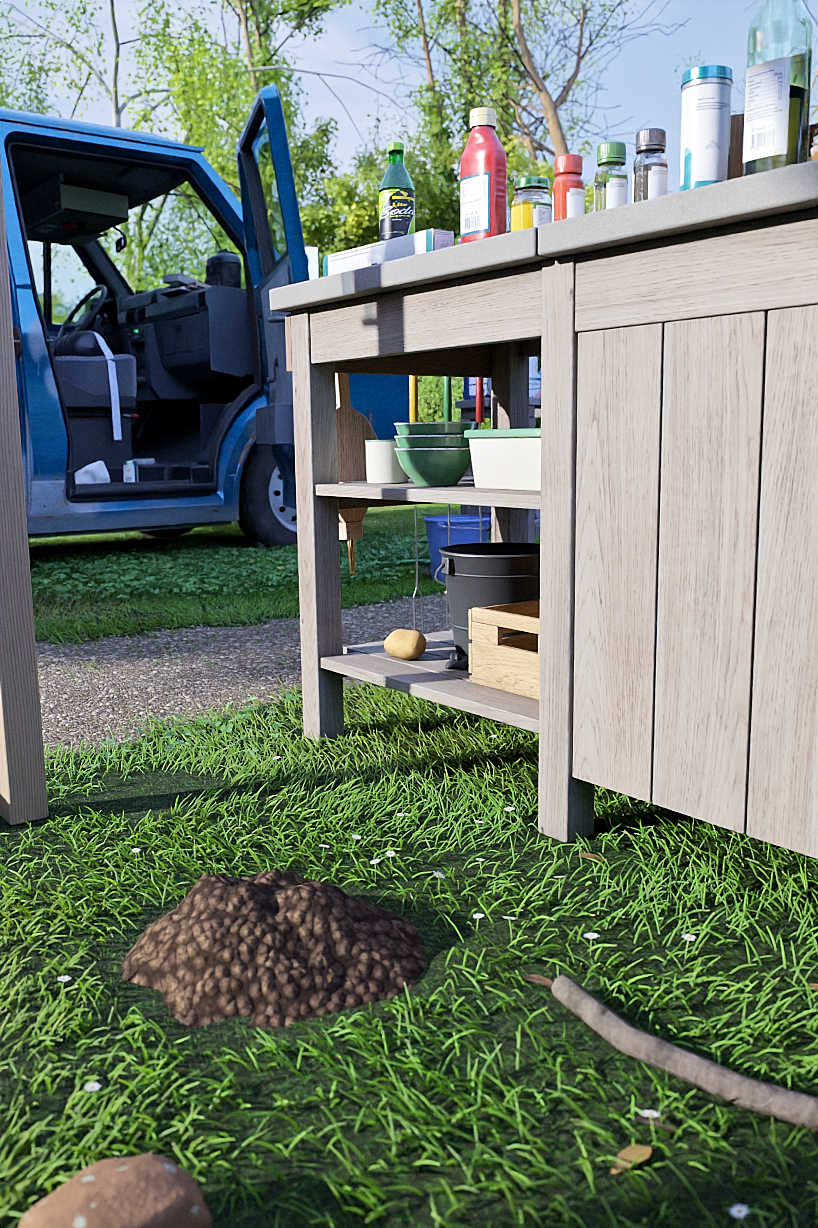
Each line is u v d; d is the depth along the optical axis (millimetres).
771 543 1197
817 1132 877
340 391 2071
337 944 1146
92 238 5559
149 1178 743
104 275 6030
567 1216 764
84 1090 950
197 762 1920
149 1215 710
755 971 1144
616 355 1347
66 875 1425
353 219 13081
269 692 2446
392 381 5386
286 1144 873
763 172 1112
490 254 1456
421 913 1297
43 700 2388
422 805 1679
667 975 1139
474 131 1550
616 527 1379
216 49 10934
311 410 1926
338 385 2069
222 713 2213
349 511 2094
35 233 5518
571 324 1392
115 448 4759
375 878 1388
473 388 4478
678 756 1339
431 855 1450
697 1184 819
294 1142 855
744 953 1184
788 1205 778
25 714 1602
